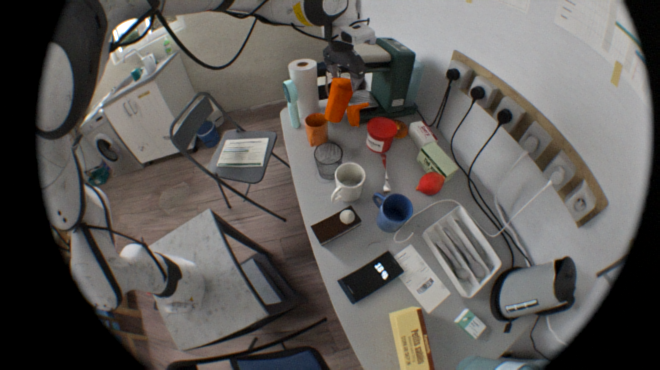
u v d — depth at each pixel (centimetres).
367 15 106.0
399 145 68.9
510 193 44.9
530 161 37.1
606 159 12.2
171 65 113.8
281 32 163.1
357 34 36.1
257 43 161.0
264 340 54.7
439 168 53.6
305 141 69.4
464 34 50.1
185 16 109.8
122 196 97.5
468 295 28.6
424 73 76.3
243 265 70.7
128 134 97.4
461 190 54.4
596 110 14.8
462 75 50.9
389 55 60.8
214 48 144.7
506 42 36.6
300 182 57.0
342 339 60.7
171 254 34.2
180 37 119.8
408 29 76.5
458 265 35.0
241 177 86.2
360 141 70.0
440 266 37.8
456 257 37.6
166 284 19.3
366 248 43.0
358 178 54.6
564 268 12.7
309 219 48.5
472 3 41.8
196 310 23.9
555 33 21.0
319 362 30.3
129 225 80.7
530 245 34.4
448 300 30.4
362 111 75.3
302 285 84.8
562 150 25.1
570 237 19.9
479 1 39.1
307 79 66.0
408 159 64.2
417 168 61.4
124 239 68.9
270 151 99.3
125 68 99.1
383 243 43.8
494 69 43.9
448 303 29.7
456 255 37.6
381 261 39.5
